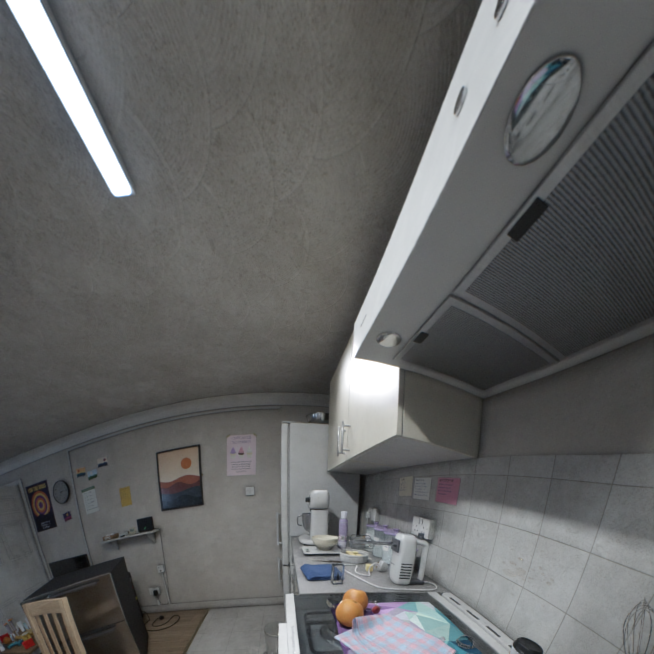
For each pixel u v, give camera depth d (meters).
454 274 0.122
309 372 1.177
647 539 0.178
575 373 0.194
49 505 1.545
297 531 1.761
